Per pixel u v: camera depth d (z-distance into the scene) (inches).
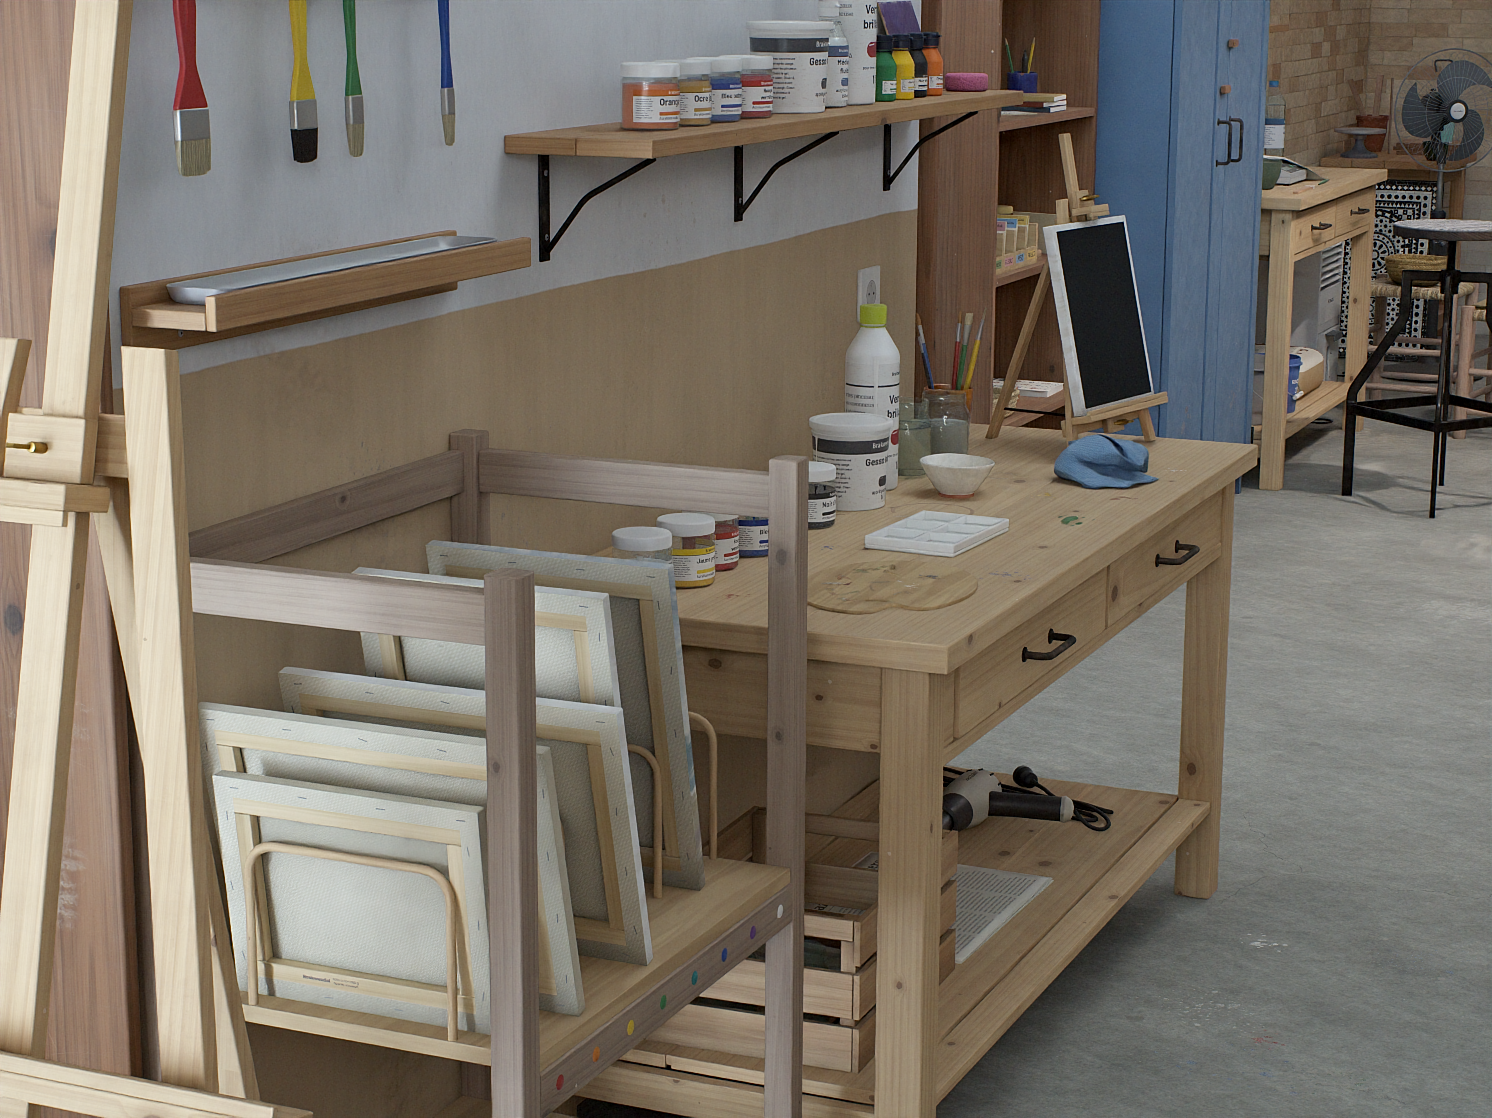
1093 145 281.02
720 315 158.12
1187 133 284.49
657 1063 140.19
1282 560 286.93
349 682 115.29
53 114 102.74
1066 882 166.20
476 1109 136.08
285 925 111.09
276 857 110.12
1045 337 287.00
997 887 164.74
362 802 106.77
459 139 129.25
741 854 152.33
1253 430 320.85
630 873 113.62
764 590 137.59
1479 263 457.30
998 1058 156.99
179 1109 79.63
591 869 115.08
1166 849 172.59
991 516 156.25
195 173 107.26
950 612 133.17
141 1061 110.86
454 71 128.26
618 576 119.53
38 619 84.59
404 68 124.20
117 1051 110.20
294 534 117.81
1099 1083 153.58
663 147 131.07
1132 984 168.39
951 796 173.77
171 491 82.79
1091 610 151.87
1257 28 307.42
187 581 83.15
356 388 122.95
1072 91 280.82
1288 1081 153.98
